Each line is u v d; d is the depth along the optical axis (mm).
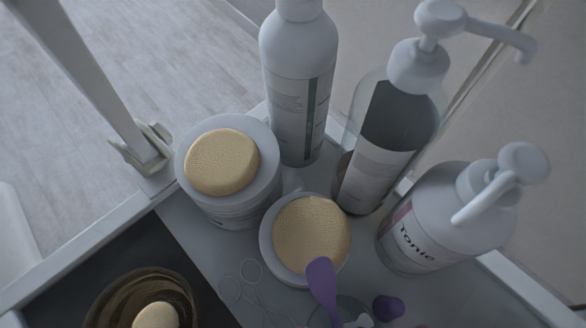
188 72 1575
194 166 276
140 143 293
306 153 353
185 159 280
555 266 988
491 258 325
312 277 228
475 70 820
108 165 1310
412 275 304
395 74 180
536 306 303
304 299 313
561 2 565
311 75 241
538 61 654
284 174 383
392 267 312
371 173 246
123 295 314
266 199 302
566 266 954
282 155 364
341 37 1123
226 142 289
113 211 351
